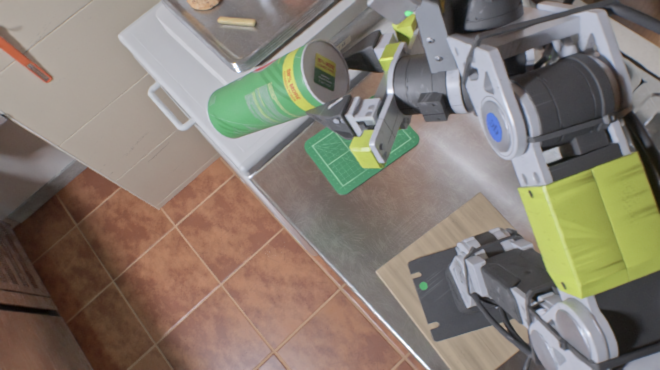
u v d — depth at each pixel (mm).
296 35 740
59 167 1834
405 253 690
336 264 708
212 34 744
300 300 1592
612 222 262
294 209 752
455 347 631
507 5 297
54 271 1778
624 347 265
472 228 688
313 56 406
